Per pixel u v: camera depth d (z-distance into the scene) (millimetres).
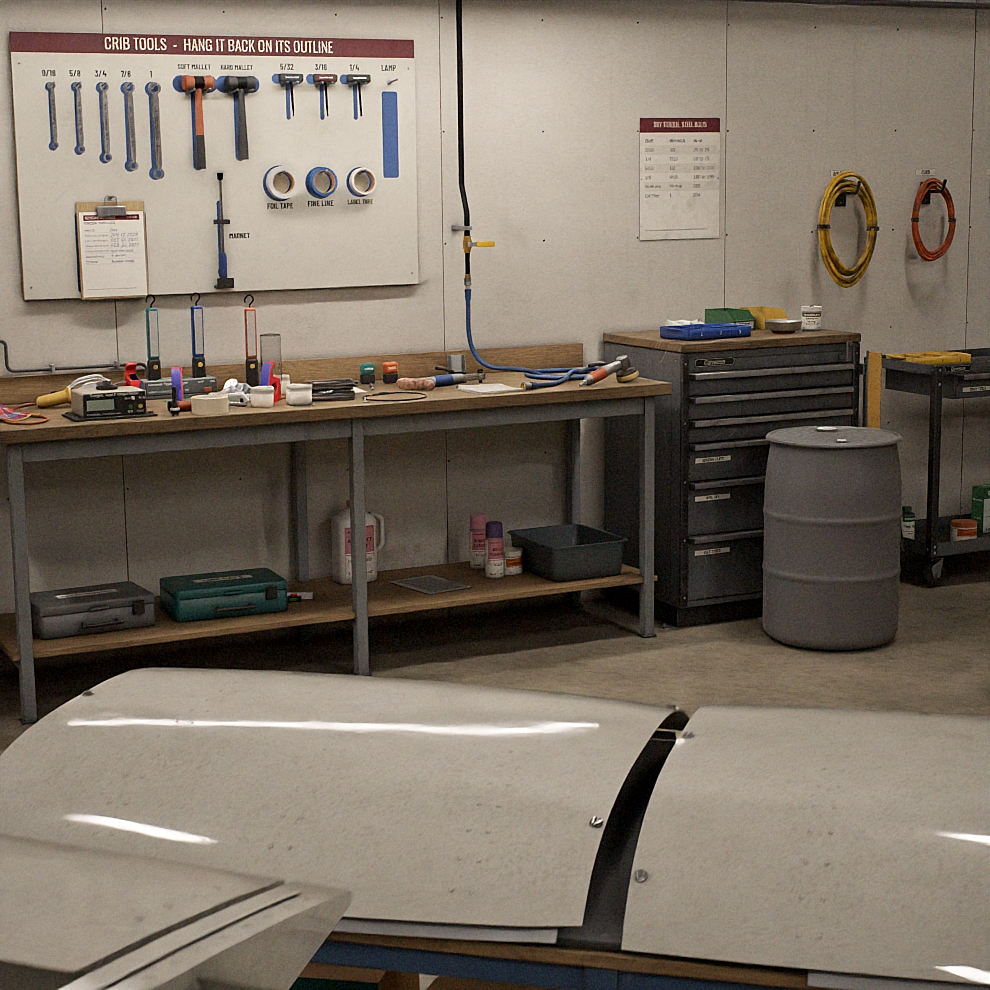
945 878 2130
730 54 7247
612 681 6175
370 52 6569
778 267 7492
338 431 6101
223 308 6496
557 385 6539
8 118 6081
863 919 2109
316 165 6543
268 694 2731
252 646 6690
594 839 2277
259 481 6650
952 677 6171
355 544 6183
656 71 7113
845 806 2265
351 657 6521
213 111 6352
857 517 6402
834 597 6448
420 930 2222
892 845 2185
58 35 6087
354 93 6565
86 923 1135
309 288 6625
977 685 6073
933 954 2068
